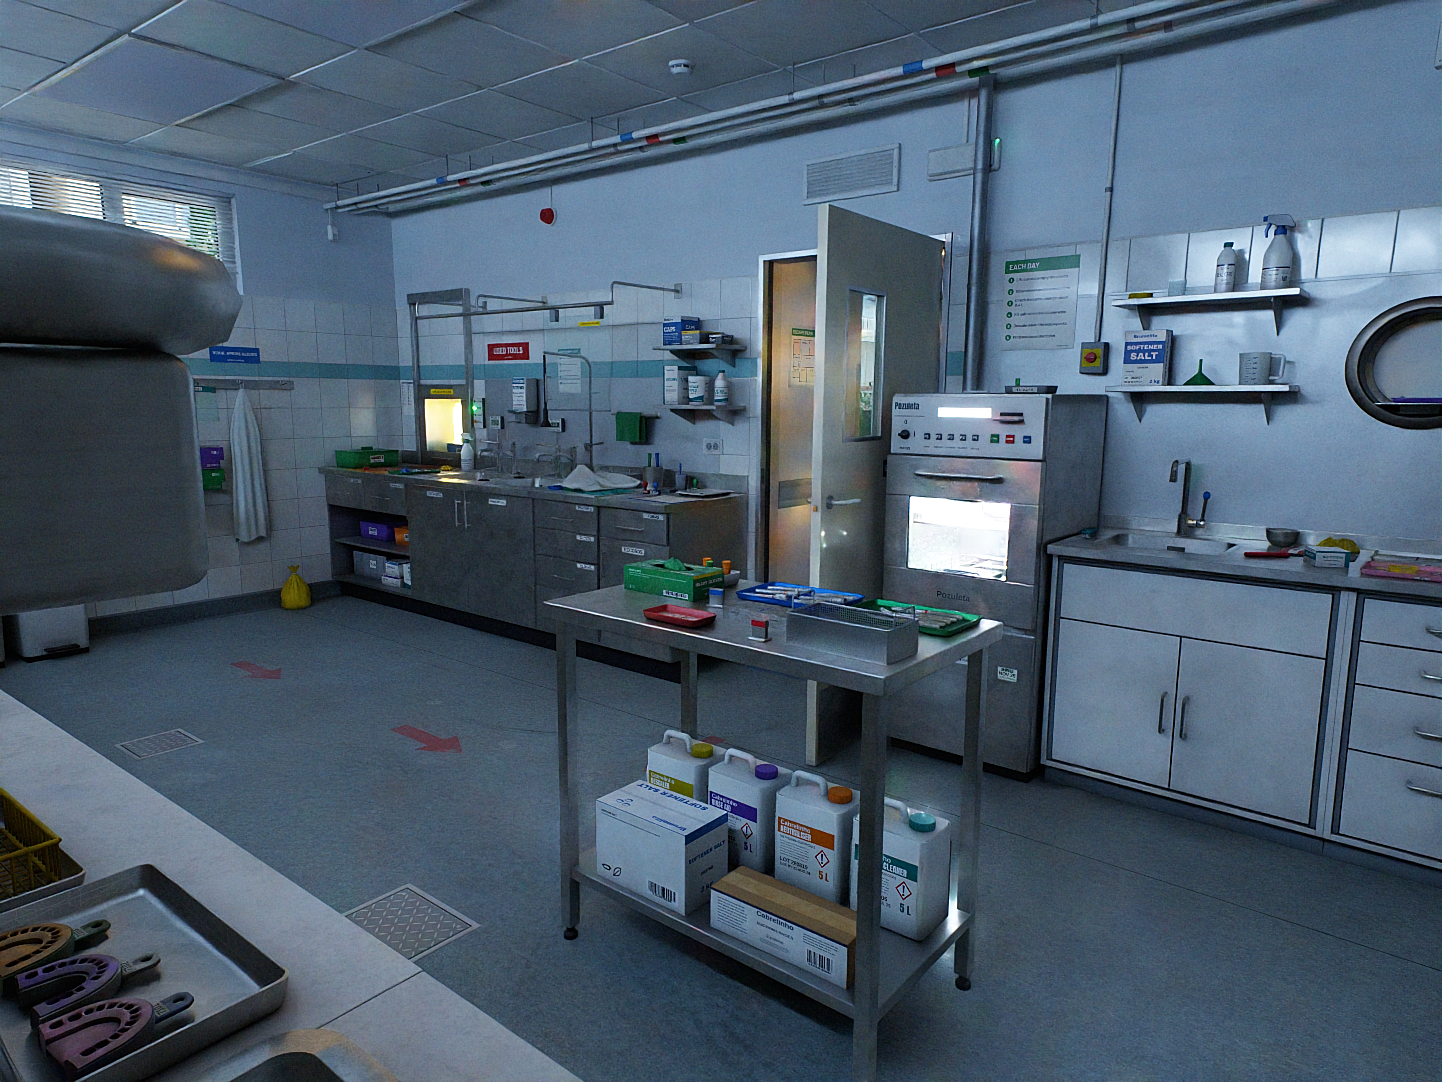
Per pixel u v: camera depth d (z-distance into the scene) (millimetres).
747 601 2171
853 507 3563
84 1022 734
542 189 5517
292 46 3696
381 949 858
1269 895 2671
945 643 1920
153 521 64
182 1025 755
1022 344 3805
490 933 2441
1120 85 3473
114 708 4165
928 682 3537
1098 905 2600
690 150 4773
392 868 2771
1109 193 3519
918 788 3349
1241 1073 1977
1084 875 2760
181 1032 711
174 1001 774
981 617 2078
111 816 1127
